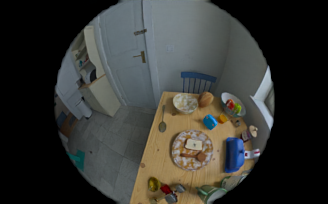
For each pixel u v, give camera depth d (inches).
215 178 4.46
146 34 19.40
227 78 21.37
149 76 35.66
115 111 52.94
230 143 7.47
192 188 4.26
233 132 9.68
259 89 6.18
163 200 3.00
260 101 7.18
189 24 14.28
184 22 14.07
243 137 7.05
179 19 13.42
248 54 6.82
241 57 10.37
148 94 45.21
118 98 55.31
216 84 30.09
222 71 24.29
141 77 36.95
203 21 11.43
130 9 8.94
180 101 17.13
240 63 11.80
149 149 9.91
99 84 33.77
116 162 24.37
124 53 27.08
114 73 36.92
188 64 27.31
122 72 35.91
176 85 36.59
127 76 37.63
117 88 46.19
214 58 21.67
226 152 6.92
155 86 38.60
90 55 19.77
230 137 8.69
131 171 22.13
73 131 29.73
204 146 9.20
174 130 12.44
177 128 12.70
